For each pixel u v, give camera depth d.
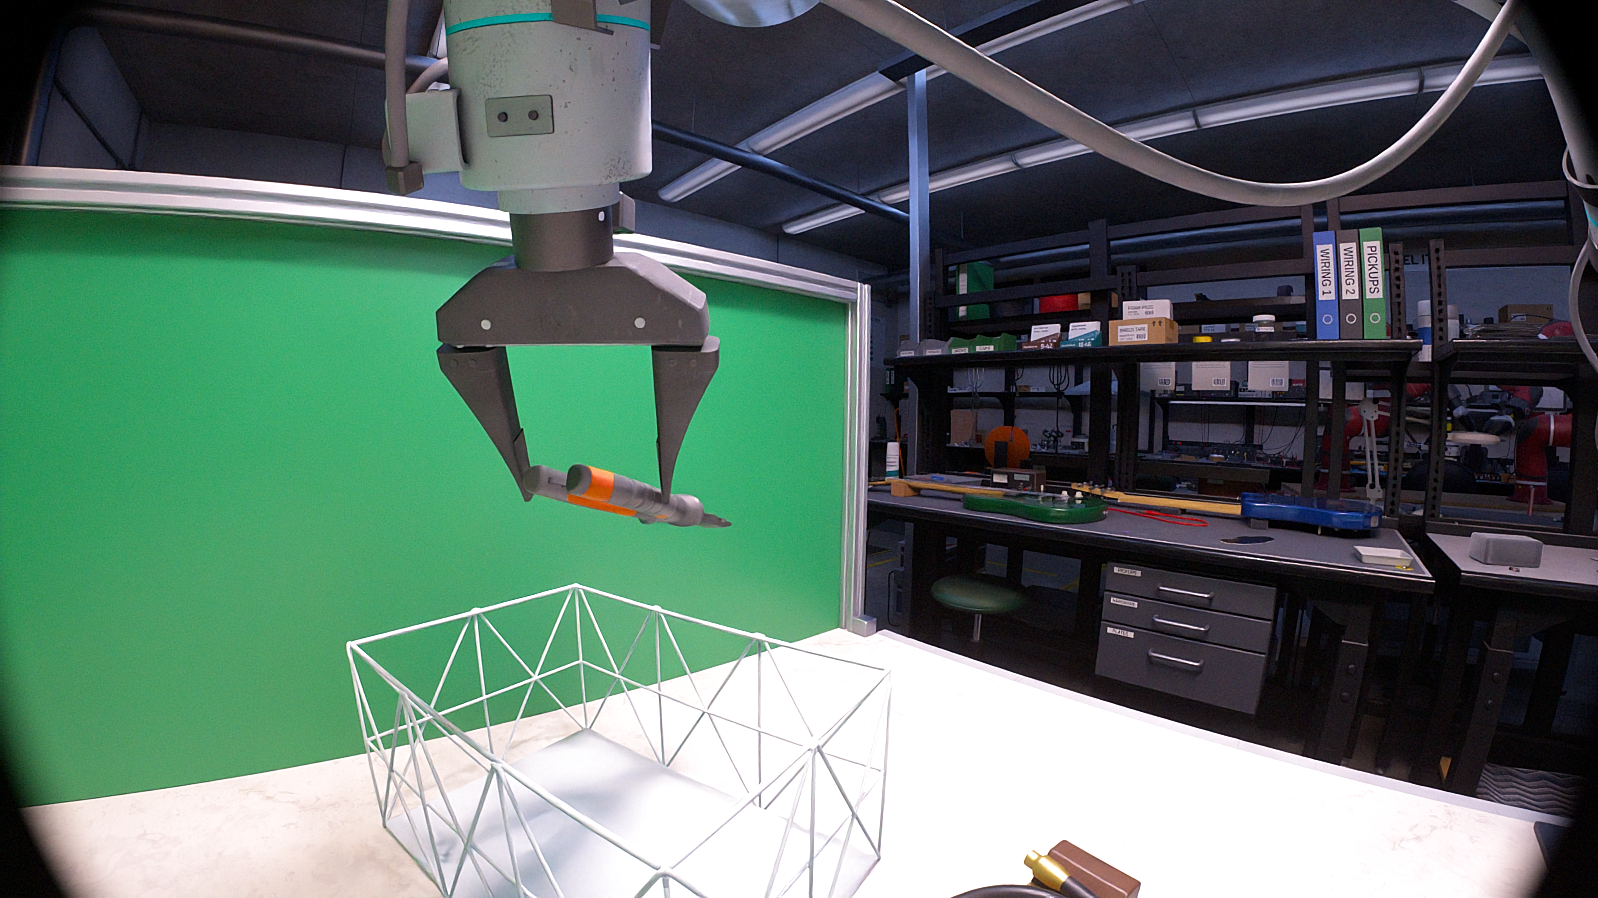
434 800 0.432
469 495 0.563
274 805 0.381
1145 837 0.406
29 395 0.285
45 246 0.282
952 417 5.809
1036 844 0.417
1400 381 1.234
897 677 0.758
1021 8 1.894
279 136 2.827
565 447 0.631
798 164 4.014
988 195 4.443
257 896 0.282
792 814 0.280
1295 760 0.477
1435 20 1.494
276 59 2.092
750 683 0.737
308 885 0.308
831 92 2.997
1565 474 1.820
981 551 3.151
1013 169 3.735
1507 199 1.012
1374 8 1.573
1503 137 2.050
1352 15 1.659
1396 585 0.855
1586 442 0.901
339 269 0.461
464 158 0.228
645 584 0.708
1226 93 2.497
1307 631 2.097
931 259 6.517
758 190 4.535
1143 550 1.266
